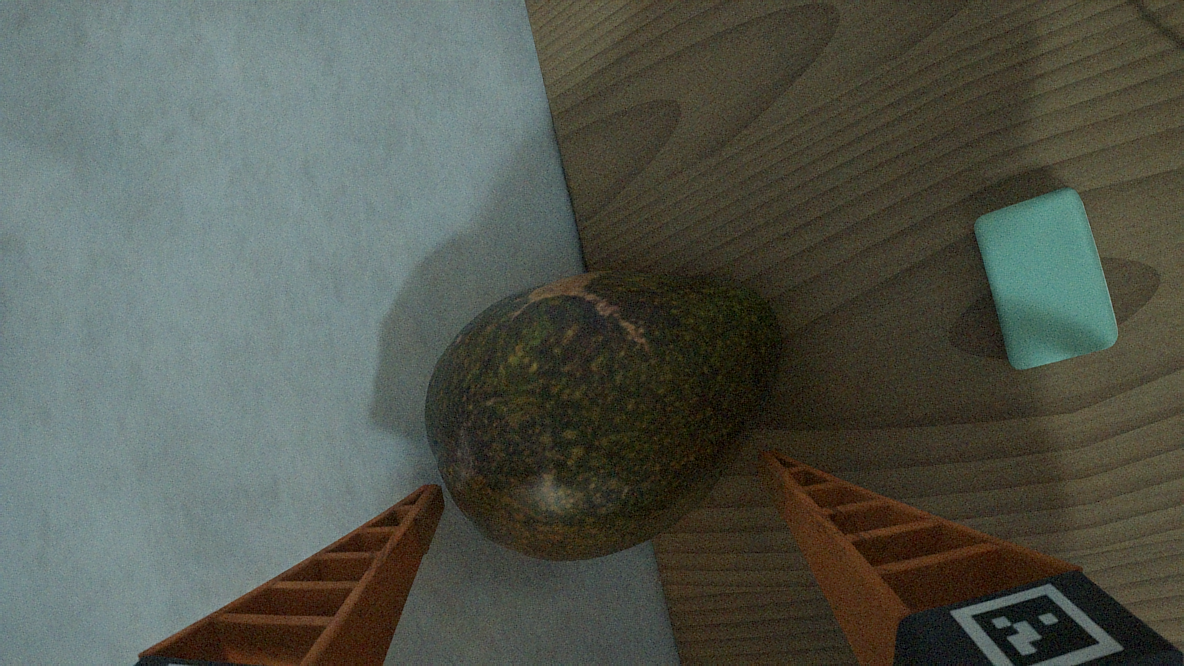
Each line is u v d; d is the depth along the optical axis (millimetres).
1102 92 126
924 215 160
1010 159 144
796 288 187
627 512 146
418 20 227
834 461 180
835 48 174
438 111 223
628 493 144
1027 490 143
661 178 218
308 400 164
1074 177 133
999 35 142
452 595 176
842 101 174
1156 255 121
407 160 208
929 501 161
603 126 235
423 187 210
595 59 236
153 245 144
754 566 199
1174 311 119
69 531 113
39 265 121
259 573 142
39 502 110
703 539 212
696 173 209
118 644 113
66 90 133
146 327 138
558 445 140
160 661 84
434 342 197
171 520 130
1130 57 121
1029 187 141
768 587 195
